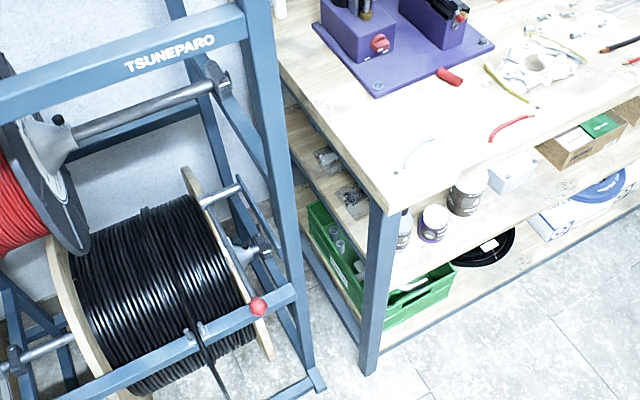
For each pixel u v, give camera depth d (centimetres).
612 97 87.2
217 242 113.4
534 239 155.3
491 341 154.4
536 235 156.1
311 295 164.9
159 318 107.6
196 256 111.3
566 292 163.0
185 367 115.8
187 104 118.8
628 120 133.2
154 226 114.0
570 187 121.9
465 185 106.0
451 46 94.0
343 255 153.1
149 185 144.6
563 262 169.4
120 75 51.5
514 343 153.8
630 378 146.2
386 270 98.4
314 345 155.2
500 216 117.6
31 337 150.1
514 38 97.1
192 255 111.0
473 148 81.2
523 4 103.6
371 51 91.3
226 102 91.1
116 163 133.3
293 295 102.6
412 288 143.8
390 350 153.6
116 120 86.4
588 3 103.4
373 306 109.2
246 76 126.4
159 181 145.4
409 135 83.3
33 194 68.5
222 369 151.8
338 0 91.6
